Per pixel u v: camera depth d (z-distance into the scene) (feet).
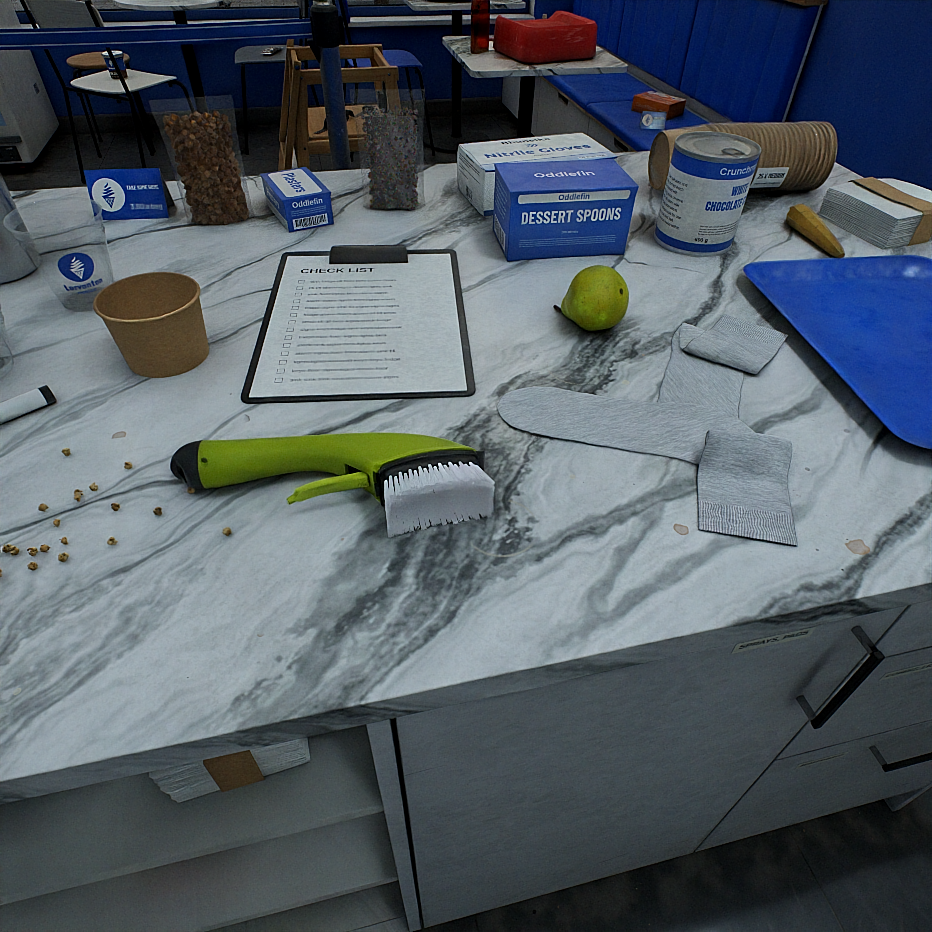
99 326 2.313
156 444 1.863
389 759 1.699
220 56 12.648
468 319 2.396
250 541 1.609
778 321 2.427
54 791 1.260
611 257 2.789
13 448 1.840
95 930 2.393
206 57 12.607
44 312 2.375
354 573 1.544
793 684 2.025
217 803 1.974
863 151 7.179
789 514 1.698
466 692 1.382
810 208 2.987
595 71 7.684
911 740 2.865
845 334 2.354
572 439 1.902
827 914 3.580
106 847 1.881
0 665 1.355
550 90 11.347
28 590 1.492
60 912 2.432
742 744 2.326
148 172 2.915
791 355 2.262
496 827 2.318
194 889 2.493
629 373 2.164
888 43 6.686
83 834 1.905
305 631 1.427
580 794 2.284
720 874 3.712
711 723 2.095
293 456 1.705
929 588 1.580
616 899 3.613
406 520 1.624
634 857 3.171
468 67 7.554
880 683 2.219
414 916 2.944
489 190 2.991
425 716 1.575
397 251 2.686
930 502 1.753
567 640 1.423
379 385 2.065
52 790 1.255
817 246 2.908
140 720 1.275
